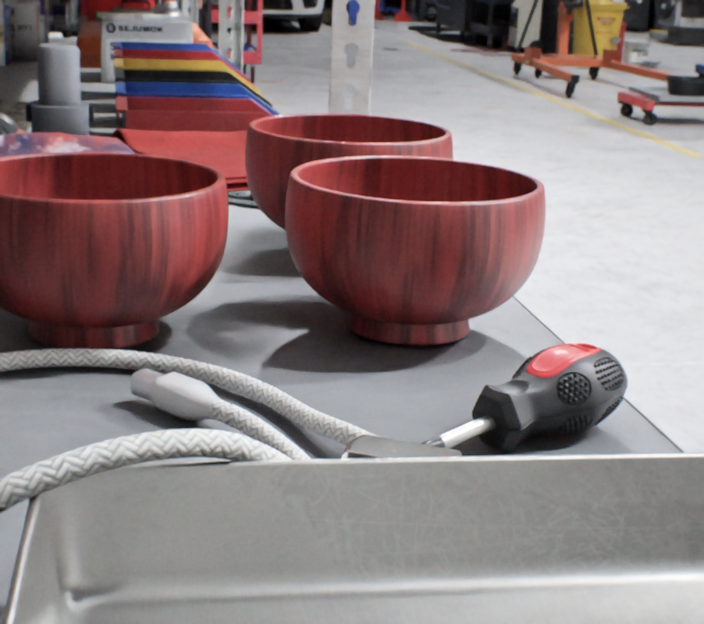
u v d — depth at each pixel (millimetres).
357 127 773
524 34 10693
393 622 333
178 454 328
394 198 635
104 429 463
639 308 3934
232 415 453
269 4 13825
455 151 6727
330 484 344
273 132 751
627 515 359
